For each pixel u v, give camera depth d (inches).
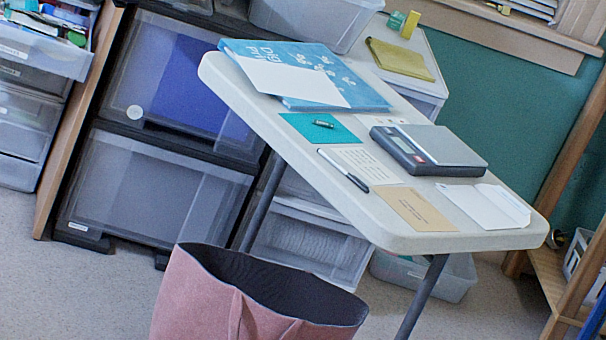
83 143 146.63
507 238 118.49
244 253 134.09
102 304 143.68
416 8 167.16
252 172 148.63
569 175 175.54
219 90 123.88
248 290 135.42
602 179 179.37
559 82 173.28
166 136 147.44
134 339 140.69
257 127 120.61
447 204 118.45
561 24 169.65
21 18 141.24
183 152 147.04
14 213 151.71
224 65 125.49
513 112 174.48
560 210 180.77
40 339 135.22
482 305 172.33
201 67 125.70
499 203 121.98
